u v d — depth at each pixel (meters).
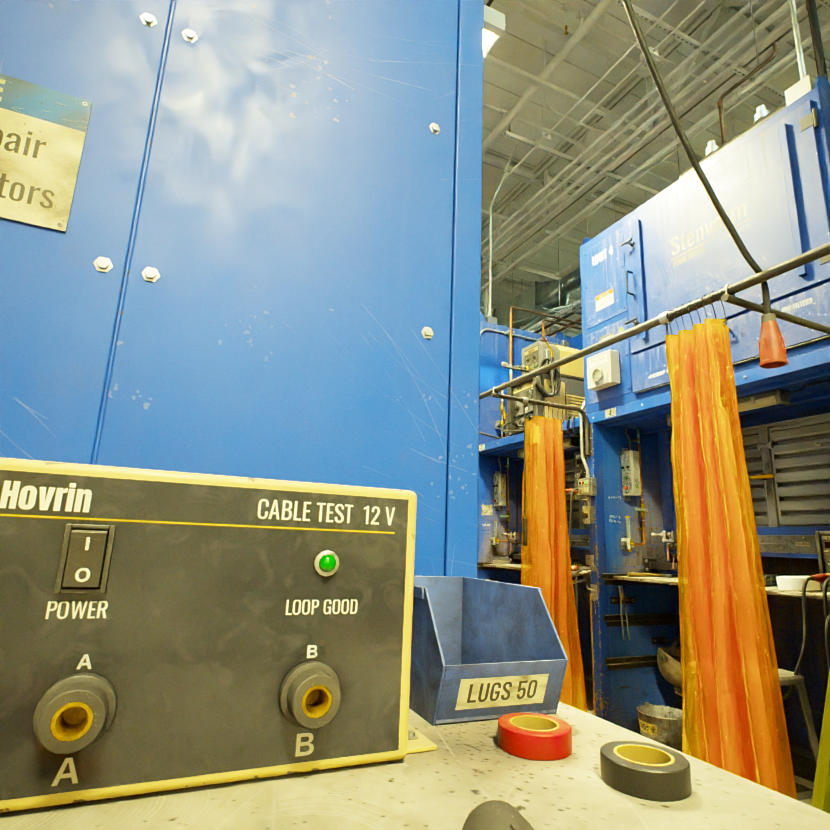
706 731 2.701
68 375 0.716
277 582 0.415
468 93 1.114
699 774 0.433
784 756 2.963
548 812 0.361
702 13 5.237
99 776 0.347
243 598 0.403
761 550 2.881
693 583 2.732
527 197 8.108
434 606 0.774
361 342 0.904
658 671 3.236
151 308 0.775
